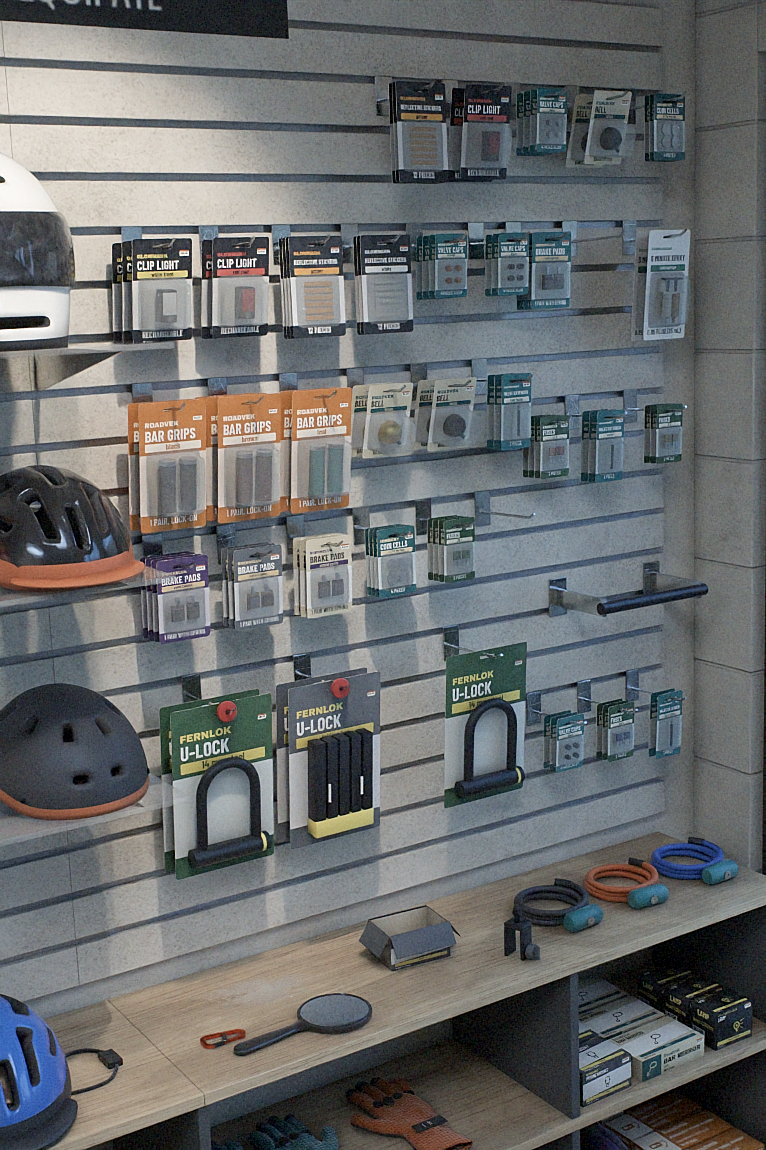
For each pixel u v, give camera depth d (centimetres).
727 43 267.2
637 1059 256.7
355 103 234.4
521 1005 254.0
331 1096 255.9
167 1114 202.9
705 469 285.8
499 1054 261.8
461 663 247.8
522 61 250.7
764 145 265.9
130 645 226.0
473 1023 267.6
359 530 245.4
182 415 214.1
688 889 267.6
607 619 278.4
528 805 274.1
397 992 232.8
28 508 189.4
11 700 205.5
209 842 227.9
